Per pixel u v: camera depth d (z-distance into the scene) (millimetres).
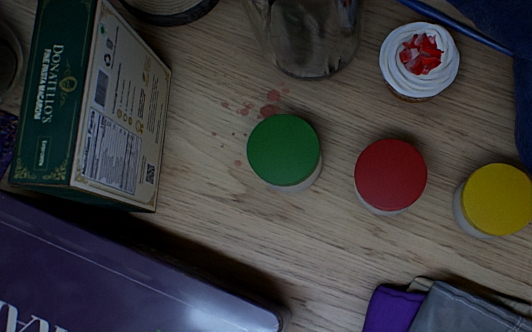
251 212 424
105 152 333
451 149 436
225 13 453
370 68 447
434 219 426
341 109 440
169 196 425
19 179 294
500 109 443
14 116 432
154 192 418
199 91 440
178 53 446
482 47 452
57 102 302
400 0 450
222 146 433
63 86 304
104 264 336
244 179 428
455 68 407
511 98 444
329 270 417
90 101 312
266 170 381
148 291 334
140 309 332
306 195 427
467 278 418
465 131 439
